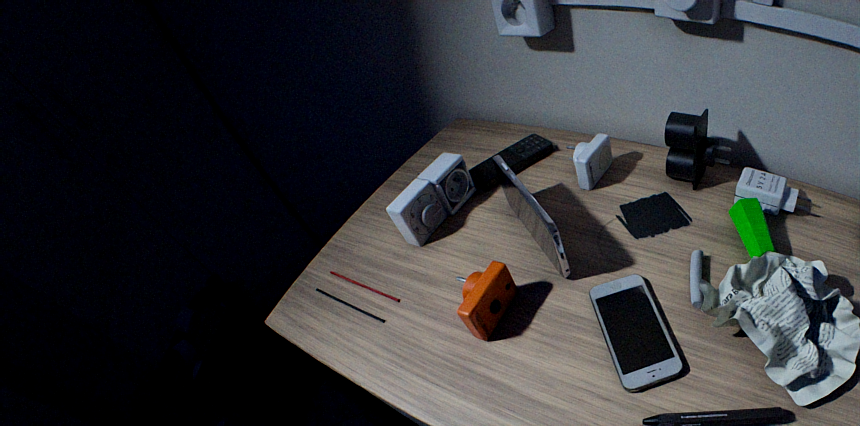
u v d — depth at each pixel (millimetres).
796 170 507
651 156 534
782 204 463
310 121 717
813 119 437
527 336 381
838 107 411
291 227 1215
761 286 411
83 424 565
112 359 752
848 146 448
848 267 438
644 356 365
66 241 413
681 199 487
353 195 955
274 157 916
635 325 381
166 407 887
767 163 515
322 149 804
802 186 511
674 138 441
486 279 356
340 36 490
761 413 333
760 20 350
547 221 354
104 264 536
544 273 422
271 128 784
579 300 404
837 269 436
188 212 778
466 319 341
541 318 392
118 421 756
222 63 585
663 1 347
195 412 1033
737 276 407
